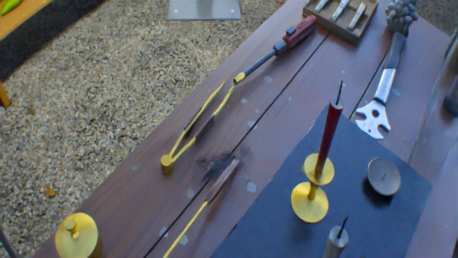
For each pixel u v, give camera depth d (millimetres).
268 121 638
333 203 540
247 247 494
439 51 798
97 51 1943
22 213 1360
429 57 780
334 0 859
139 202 534
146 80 1832
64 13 2134
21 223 1350
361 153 596
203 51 1991
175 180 560
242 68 710
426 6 2470
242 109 650
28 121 1630
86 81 1800
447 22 2376
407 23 762
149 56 1926
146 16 2129
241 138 614
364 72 729
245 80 691
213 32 2076
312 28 775
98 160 1542
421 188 562
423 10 2427
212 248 502
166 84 1845
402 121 660
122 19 2104
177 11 2134
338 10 813
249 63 719
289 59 734
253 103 660
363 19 826
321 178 486
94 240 440
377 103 669
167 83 1849
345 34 777
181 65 1911
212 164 581
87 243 434
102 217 514
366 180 566
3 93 1621
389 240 508
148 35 2032
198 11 2161
